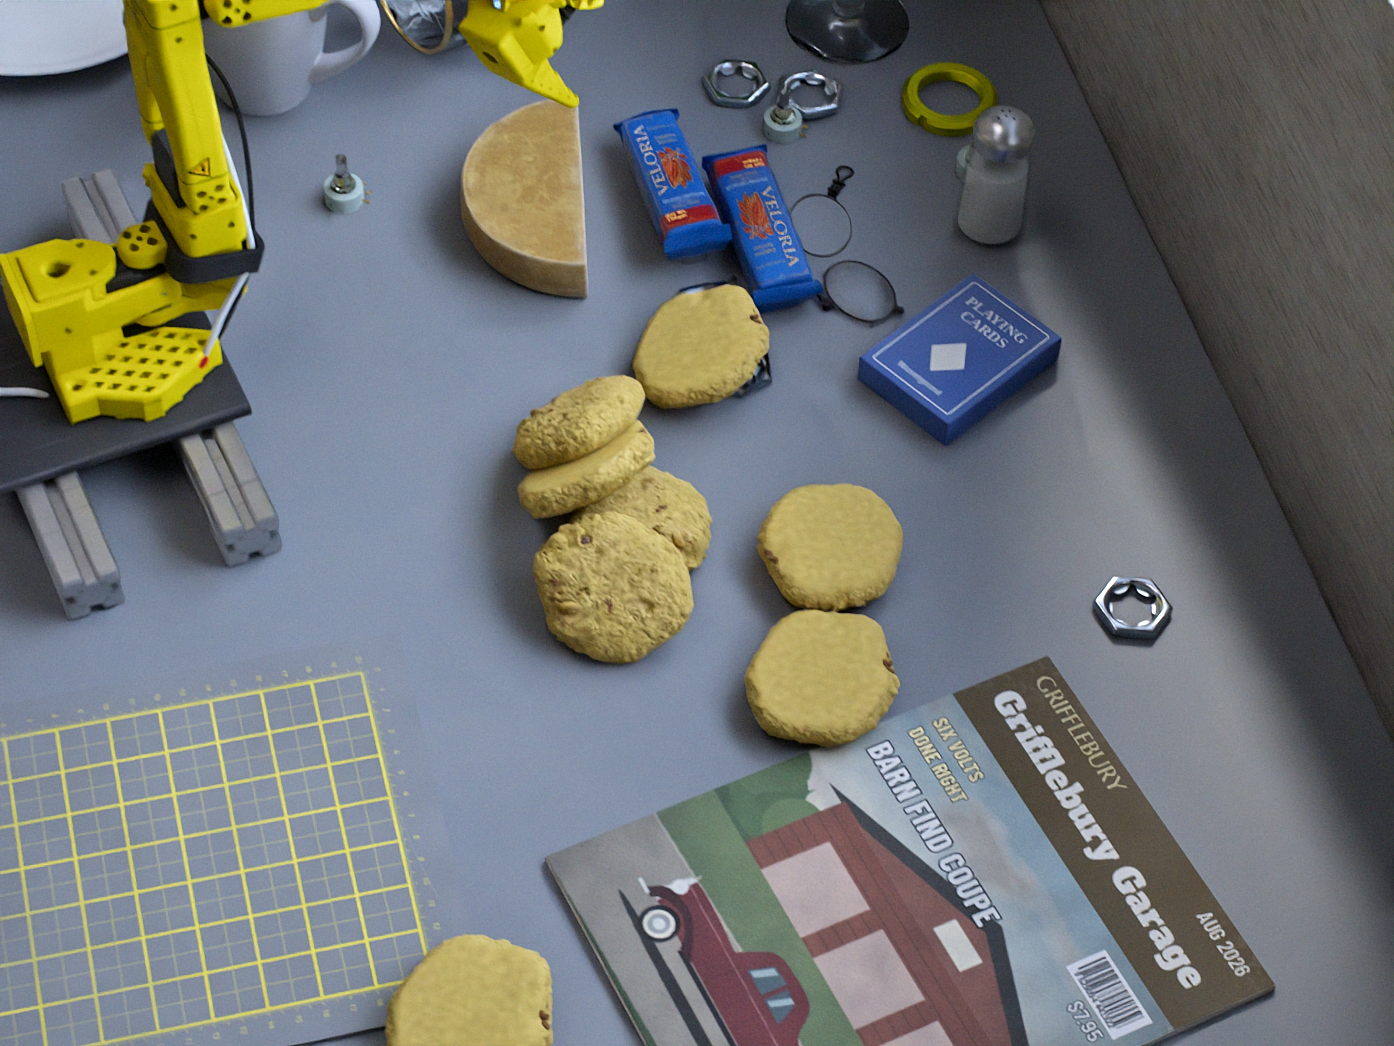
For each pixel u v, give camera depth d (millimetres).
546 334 1629
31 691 1474
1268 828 1443
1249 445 1594
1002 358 1602
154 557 1527
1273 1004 1383
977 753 1460
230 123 1724
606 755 1459
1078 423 1600
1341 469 1559
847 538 1520
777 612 1516
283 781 1441
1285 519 1563
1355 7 1440
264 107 1717
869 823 1433
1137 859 1425
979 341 1609
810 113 1732
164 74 1405
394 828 1426
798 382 1613
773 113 1720
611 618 1481
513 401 1599
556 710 1475
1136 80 1756
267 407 1592
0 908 1393
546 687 1483
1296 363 1593
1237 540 1553
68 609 1493
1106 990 1380
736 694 1484
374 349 1619
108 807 1429
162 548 1531
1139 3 1728
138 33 1425
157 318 1546
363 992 1371
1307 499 1612
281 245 1665
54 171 1697
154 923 1390
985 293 1631
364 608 1511
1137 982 1383
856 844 1426
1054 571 1537
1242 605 1527
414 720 1465
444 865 1414
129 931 1388
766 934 1394
